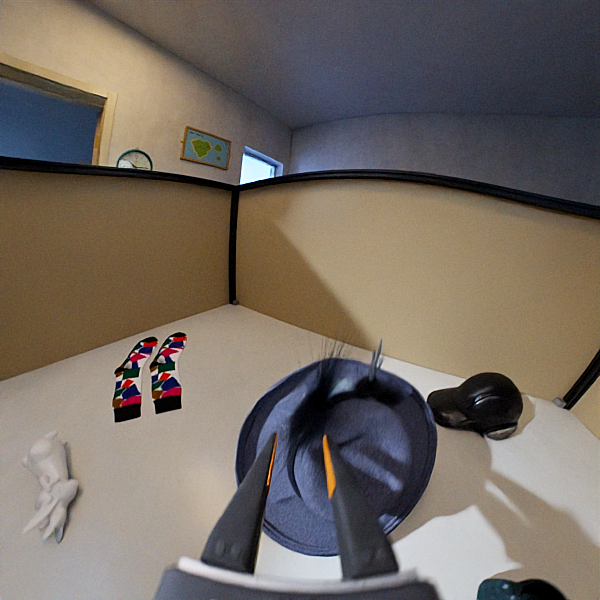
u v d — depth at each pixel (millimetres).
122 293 561
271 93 1096
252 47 586
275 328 856
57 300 335
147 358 511
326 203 671
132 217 523
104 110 447
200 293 913
